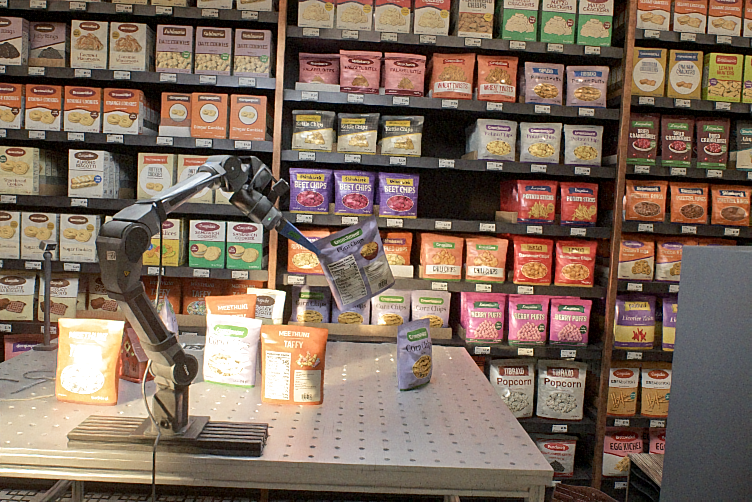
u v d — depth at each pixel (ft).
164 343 3.895
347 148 7.963
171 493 8.261
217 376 5.460
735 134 8.483
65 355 4.789
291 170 8.016
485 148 8.001
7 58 7.685
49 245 6.274
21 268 7.837
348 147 7.952
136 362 5.405
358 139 7.935
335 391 5.468
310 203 7.963
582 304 8.311
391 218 7.974
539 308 8.255
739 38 8.041
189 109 8.042
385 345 7.362
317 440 4.319
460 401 5.357
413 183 8.116
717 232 8.212
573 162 8.072
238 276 7.940
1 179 7.787
